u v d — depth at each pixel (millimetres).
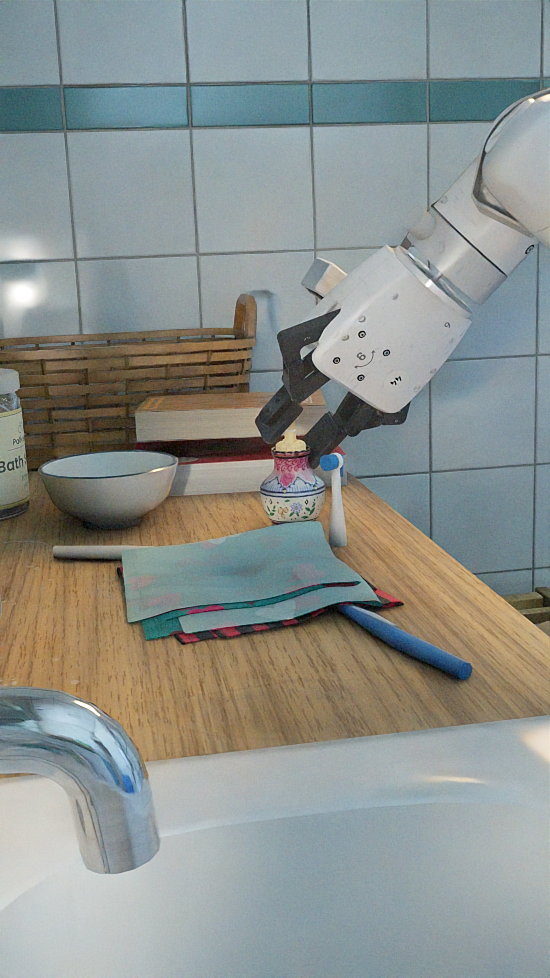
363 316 751
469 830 400
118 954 381
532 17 1317
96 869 267
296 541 736
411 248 1354
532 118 628
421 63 1306
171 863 387
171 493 965
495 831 399
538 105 632
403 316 756
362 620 604
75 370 1273
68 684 547
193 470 963
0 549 811
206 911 392
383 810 400
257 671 554
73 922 370
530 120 628
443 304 758
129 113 1260
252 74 1275
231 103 1278
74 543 820
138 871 383
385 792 404
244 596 648
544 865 394
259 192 1306
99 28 1235
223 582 678
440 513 1439
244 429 977
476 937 404
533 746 434
